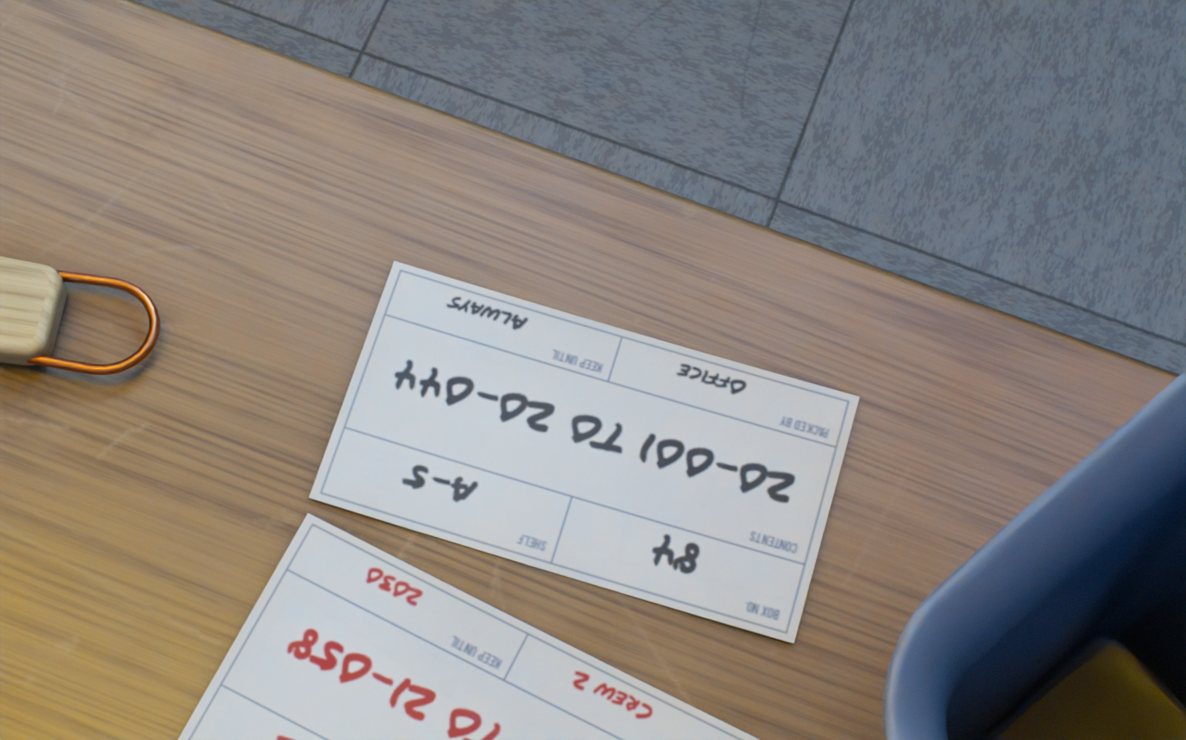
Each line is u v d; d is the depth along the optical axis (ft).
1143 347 4.679
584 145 4.798
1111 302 4.714
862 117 4.851
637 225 1.921
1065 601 1.462
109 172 1.919
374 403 1.846
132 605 1.780
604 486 1.831
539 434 1.845
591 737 1.754
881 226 4.757
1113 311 4.706
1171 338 4.689
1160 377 1.889
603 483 1.832
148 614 1.778
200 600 1.784
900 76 4.893
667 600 1.797
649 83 4.860
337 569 1.793
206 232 1.902
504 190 1.928
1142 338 4.686
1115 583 1.577
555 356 1.871
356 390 1.849
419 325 1.874
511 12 4.911
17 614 1.773
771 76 4.879
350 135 1.941
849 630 1.797
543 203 1.925
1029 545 1.359
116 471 1.820
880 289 1.909
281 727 1.745
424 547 1.807
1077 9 4.974
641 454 1.843
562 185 1.932
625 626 1.790
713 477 1.837
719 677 1.778
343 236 1.906
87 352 1.857
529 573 1.803
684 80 4.867
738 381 1.869
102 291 1.878
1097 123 4.870
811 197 4.775
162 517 1.808
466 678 1.768
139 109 1.942
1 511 1.804
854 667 1.786
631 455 1.842
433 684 1.765
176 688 1.757
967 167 4.817
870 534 1.827
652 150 4.800
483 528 1.813
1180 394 1.390
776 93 4.864
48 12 1.973
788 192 4.777
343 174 1.927
